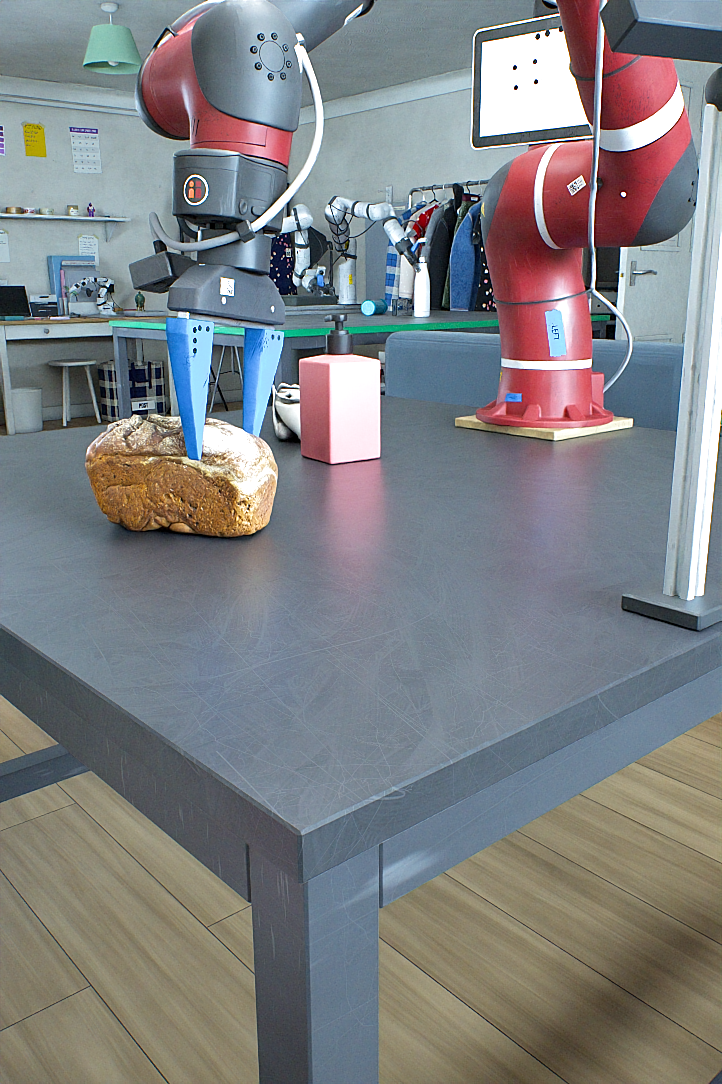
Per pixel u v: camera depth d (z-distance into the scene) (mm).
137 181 6952
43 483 1075
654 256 4496
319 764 444
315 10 915
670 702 601
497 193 1279
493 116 1373
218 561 769
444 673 546
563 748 528
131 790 538
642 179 1122
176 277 825
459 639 598
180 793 490
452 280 5602
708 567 744
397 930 1444
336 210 4392
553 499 979
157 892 1538
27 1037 1244
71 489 1043
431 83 6350
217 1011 1286
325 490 1028
